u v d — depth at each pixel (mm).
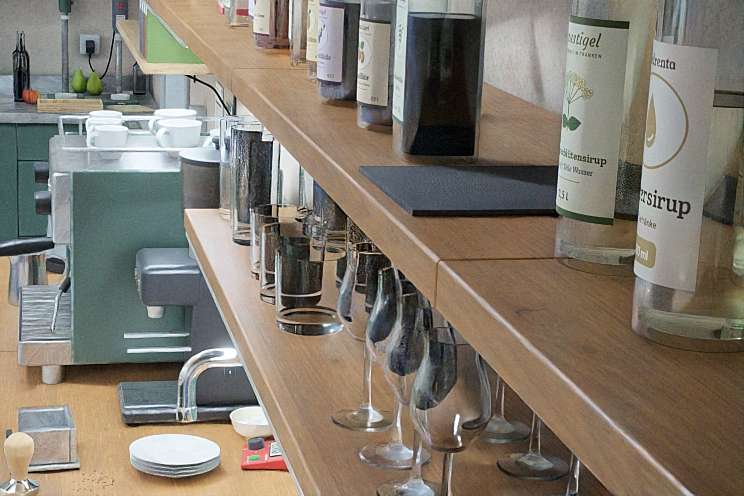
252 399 2446
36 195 2547
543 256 867
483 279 809
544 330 718
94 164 2582
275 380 1494
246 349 1621
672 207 682
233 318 1724
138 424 2417
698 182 673
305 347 1606
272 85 1575
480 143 1258
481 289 788
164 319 2598
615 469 591
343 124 1330
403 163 1149
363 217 1037
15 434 2120
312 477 1252
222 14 2420
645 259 700
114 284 2564
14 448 2103
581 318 741
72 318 2563
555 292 789
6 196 5814
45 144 5799
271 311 1738
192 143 2677
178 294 2376
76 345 2575
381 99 1279
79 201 2517
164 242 2566
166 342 2609
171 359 2618
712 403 623
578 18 810
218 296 1863
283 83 1595
